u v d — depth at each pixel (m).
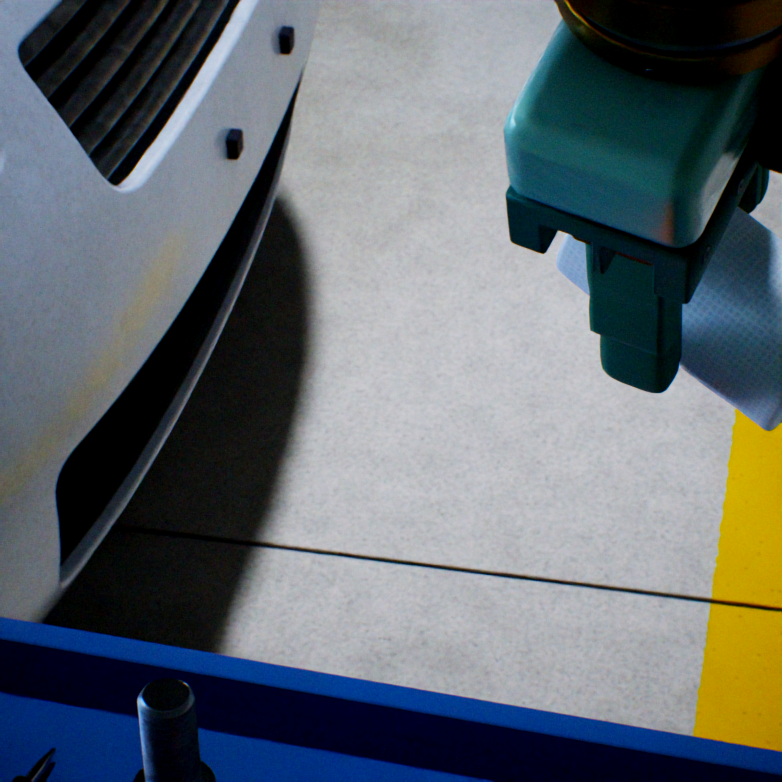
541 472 2.270
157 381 1.802
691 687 2.023
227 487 2.255
